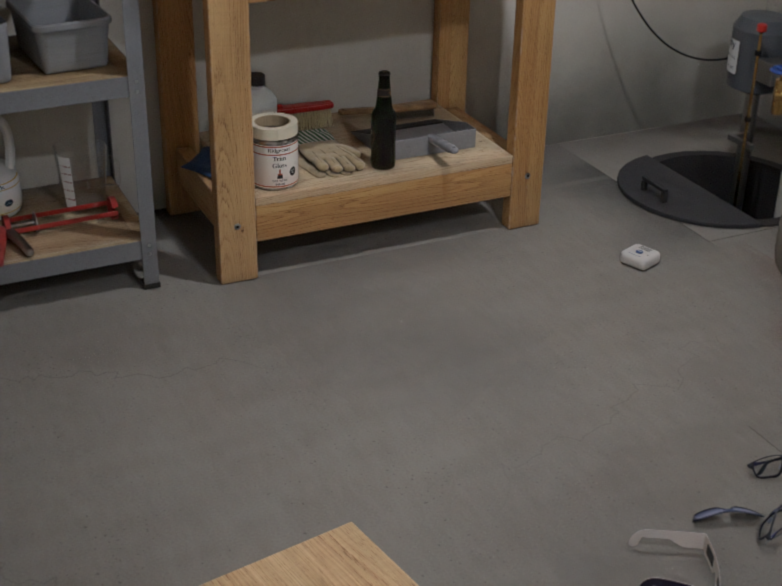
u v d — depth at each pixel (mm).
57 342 2614
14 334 2640
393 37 3279
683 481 2223
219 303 2775
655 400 2456
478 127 3259
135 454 2268
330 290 2838
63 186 2884
